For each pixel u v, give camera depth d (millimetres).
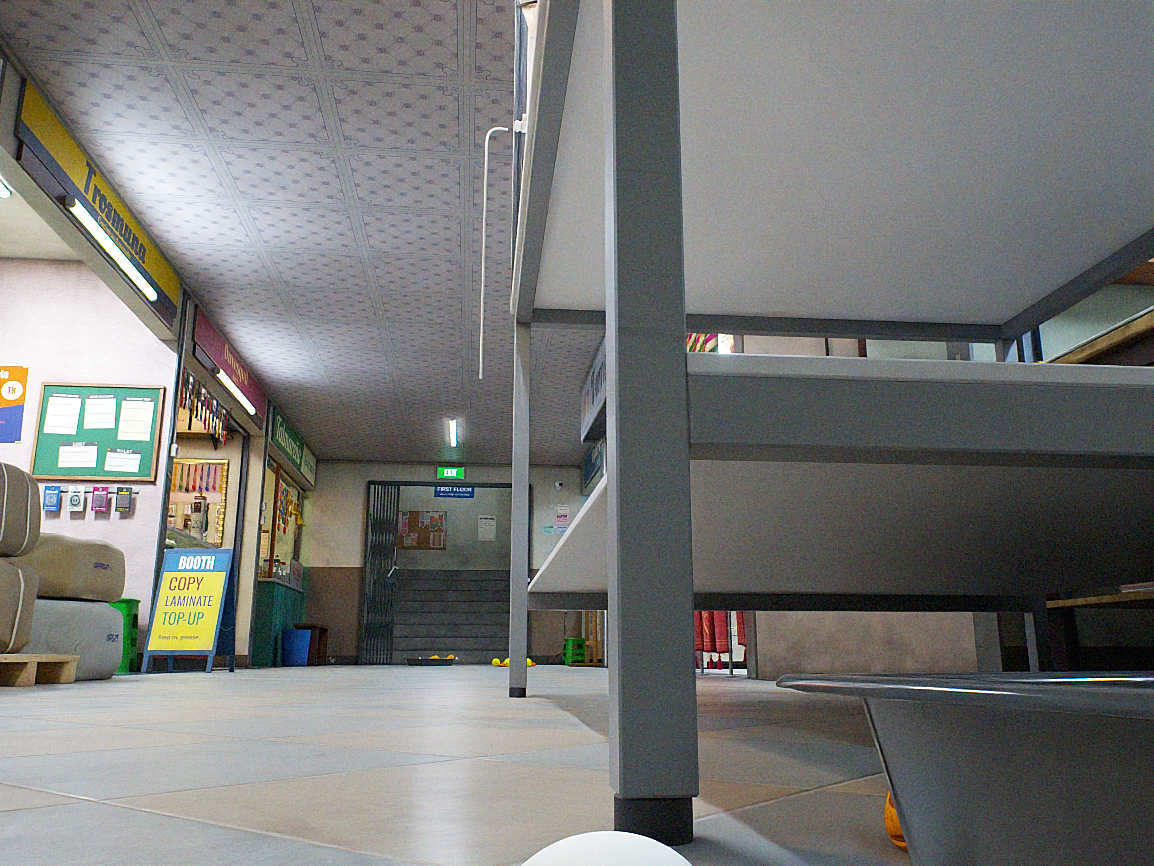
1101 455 484
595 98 1367
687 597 442
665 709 430
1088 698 170
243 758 782
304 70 3929
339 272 5988
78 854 400
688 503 453
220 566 5437
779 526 1014
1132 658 2491
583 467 11816
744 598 2076
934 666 3893
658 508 451
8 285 6064
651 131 498
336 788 602
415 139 4452
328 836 440
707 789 597
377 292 6316
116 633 3700
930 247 1864
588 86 1338
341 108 4201
